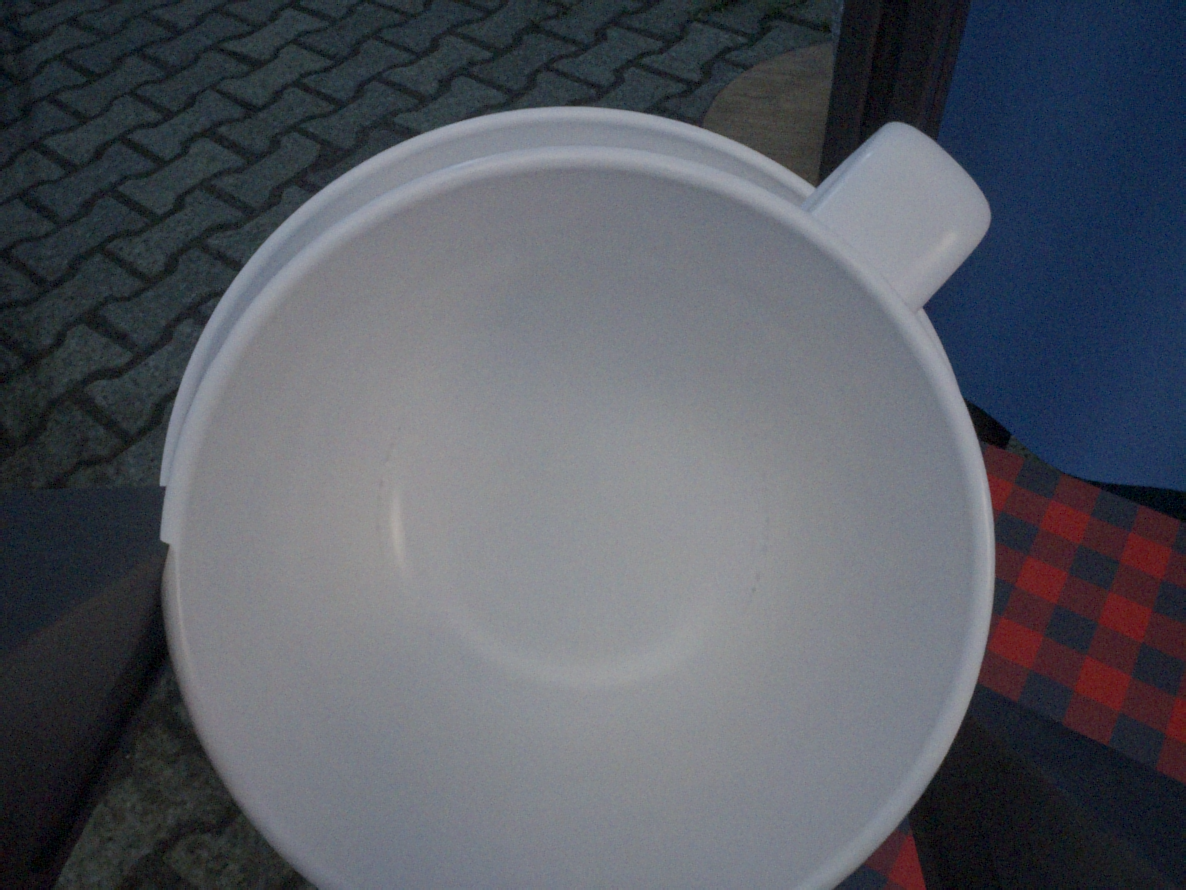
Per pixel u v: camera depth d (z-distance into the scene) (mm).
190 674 76
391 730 101
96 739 72
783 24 2081
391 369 108
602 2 2182
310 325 82
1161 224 306
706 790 99
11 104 2042
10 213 1789
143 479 1361
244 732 79
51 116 2001
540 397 119
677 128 112
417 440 117
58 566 65
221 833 1042
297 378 87
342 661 102
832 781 86
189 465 76
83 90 2061
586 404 119
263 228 1715
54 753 62
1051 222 344
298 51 2115
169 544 76
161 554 74
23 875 61
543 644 119
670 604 120
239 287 110
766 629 114
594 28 2109
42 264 1685
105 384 1487
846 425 97
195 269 1652
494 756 108
